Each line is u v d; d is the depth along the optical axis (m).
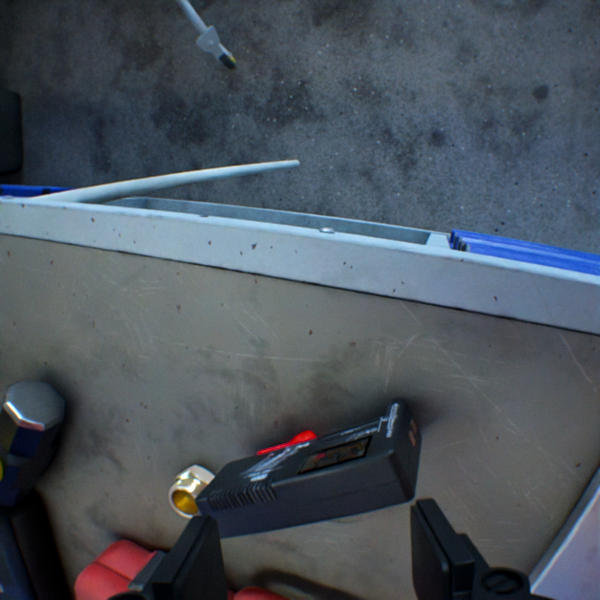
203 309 0.246
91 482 0.314
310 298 0.225
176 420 0.270
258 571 0.279
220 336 0.246
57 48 1.262
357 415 0.231
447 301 0.204
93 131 1.279
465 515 0.224
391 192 1.051
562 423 0.198
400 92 0.991
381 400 0.225
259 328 0.238
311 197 1.114
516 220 0.973
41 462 0.299
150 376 0.269
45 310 0.289
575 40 0.836
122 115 1.234
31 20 1.275
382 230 0.979
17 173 1.422
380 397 0.225
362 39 0.987
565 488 0.203
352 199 1.083
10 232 0.286
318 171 1.094
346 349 0.225
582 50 0.836
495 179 0.969
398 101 0.997
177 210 1.128
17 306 0.299
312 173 1.100
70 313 0.281
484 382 0.206
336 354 0.227
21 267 0.289
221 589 0.115
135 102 1.212
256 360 0.242
